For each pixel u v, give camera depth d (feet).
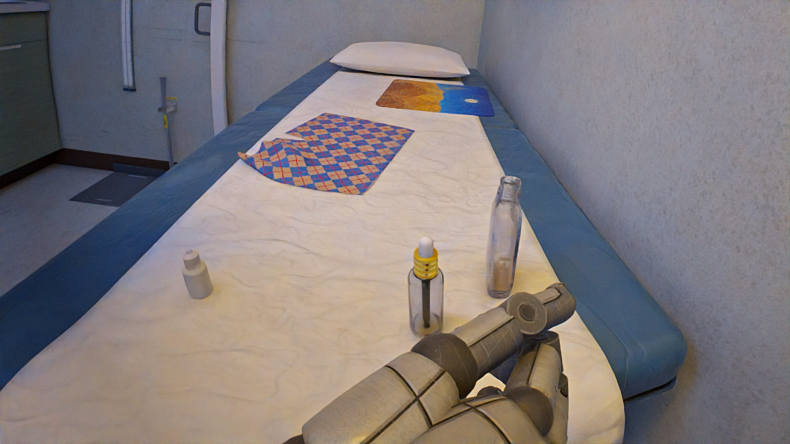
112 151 3.846
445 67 4.045
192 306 0.652
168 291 0.657
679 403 1.044
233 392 0.487
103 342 0.442
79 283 0.537
